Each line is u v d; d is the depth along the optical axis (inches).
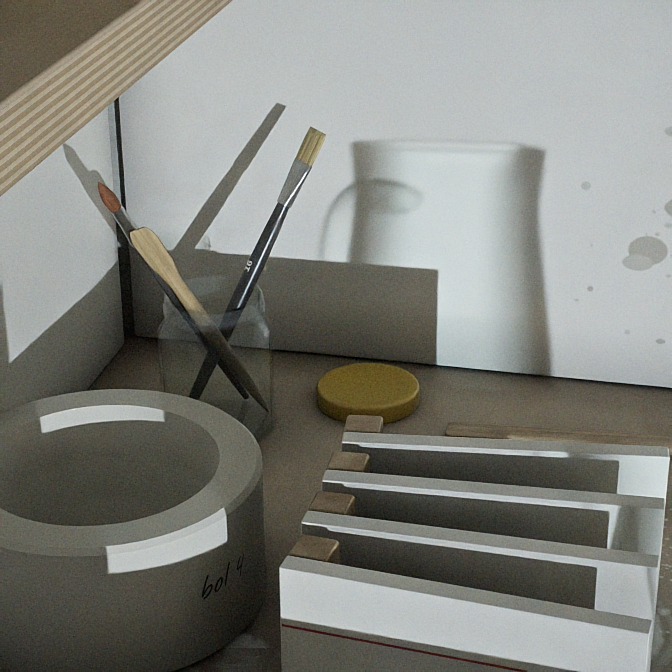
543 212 43.01
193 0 19.85
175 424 36.48
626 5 40.19
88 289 43.85
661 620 34.82
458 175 43.11
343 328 45.87
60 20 17.40
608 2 40.26
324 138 40.66
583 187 42.45
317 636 30.11
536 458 33.61
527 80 41.58
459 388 44.60
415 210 43.83
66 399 37.10
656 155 41.64
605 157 41.97
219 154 44.46
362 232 44.46
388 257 44.60
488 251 43.84
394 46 42.01
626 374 44.45
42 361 41.18
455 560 30.63
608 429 42.44
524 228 43.32
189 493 36.14
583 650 28.37
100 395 37.26
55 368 42.08
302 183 40.90
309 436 42.23
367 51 42.23
